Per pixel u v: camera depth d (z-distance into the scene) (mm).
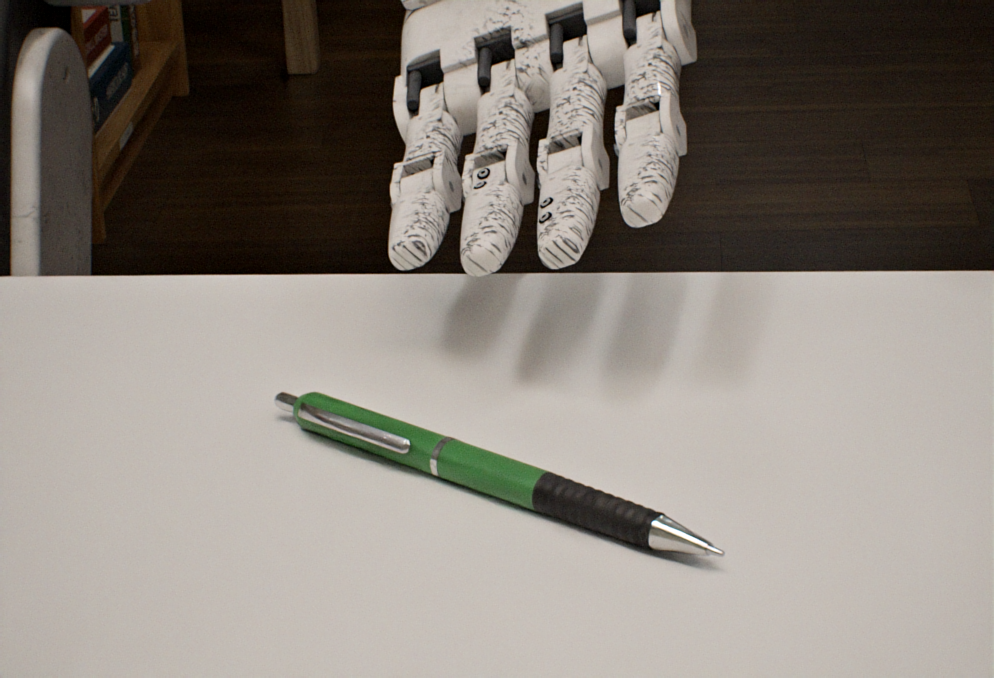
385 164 3077
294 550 547
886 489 561
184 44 3348
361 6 3726
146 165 3114
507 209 618
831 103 3218
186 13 3736
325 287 685
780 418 597
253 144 3169
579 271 2730
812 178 2966
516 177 630
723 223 2844
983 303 655
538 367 630
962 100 3207
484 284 682
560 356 636
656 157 606
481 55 673
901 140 3076
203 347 651
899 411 598
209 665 504
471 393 618
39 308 681
